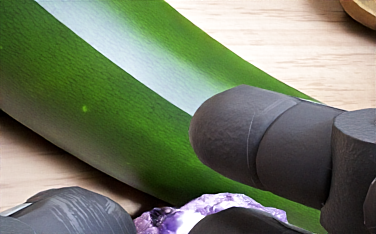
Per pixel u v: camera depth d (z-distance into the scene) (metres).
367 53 0.301
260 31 0.279
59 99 0.173
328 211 0.100
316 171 0.098
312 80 0.273
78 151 0.185
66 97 0.172
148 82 0.172
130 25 0.172
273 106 0.106
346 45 0.298
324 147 0.098
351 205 0.096
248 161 0.105
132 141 0.177
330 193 0.099
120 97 0.172
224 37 0.267
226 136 0.107
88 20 0.168
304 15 0.299
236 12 0.280
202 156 0.111
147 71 0.172
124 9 0.173
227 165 0.108
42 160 0.198
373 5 0.323
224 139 0.107
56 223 0.113
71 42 0.167
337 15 0.310
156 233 0.167
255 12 0.285
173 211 0.170
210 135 0.109
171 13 0.183
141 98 0.172
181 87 0.175
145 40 0.173
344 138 0.094
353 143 0.093
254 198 0.184
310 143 0.099
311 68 0.278
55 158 0.200
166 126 0.175
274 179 0.103
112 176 0.195
